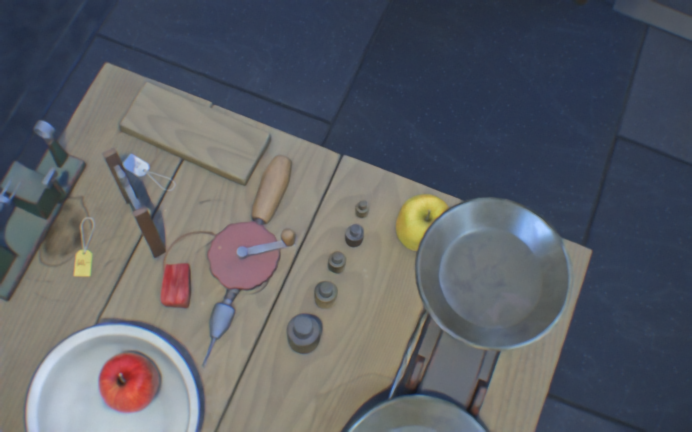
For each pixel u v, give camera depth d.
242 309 1.092
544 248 0.990
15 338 1.060
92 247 1.116
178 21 2.171
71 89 2.076
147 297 1.092
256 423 1.033
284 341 1.077
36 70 2.094
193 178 1.164
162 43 2.142
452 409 0.898
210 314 1.087
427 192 1.171
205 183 1.162
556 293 0.964
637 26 2.233
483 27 2.204
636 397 1.823
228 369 1.059
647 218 2.002
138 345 1.024
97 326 1.001
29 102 2.056
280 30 2.172
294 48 2.151
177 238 1.127
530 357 1.082
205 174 1.167
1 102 2.052
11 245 1.099
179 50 2.135
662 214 2.008
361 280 1.115
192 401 0.976
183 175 1.165
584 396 1.820
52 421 0.989
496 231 1.005
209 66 2.119
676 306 1.914
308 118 2.071
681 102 2.141
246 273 1.083
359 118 2.076
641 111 2.124
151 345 1.010
